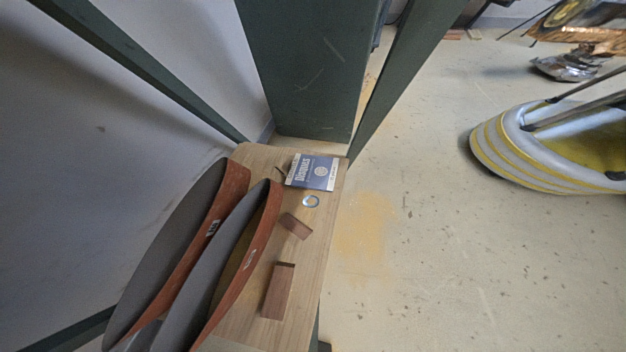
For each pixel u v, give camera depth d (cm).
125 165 24.7
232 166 28.9
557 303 40.7
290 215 30.3
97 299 25.9
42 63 15.9
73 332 19.3
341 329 39.1
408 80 13.0
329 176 32.3
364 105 82.2
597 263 44.8
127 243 28.0
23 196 16.9
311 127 59.8
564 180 42.9
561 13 63.0
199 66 31.8
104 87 20.4
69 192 19.9
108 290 27.1
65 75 17.4
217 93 38.0
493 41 115.5
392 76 12.8
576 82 88.1
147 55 17.6
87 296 24.6
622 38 68.1
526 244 47.7
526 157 45.4
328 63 31.9
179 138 31.9
